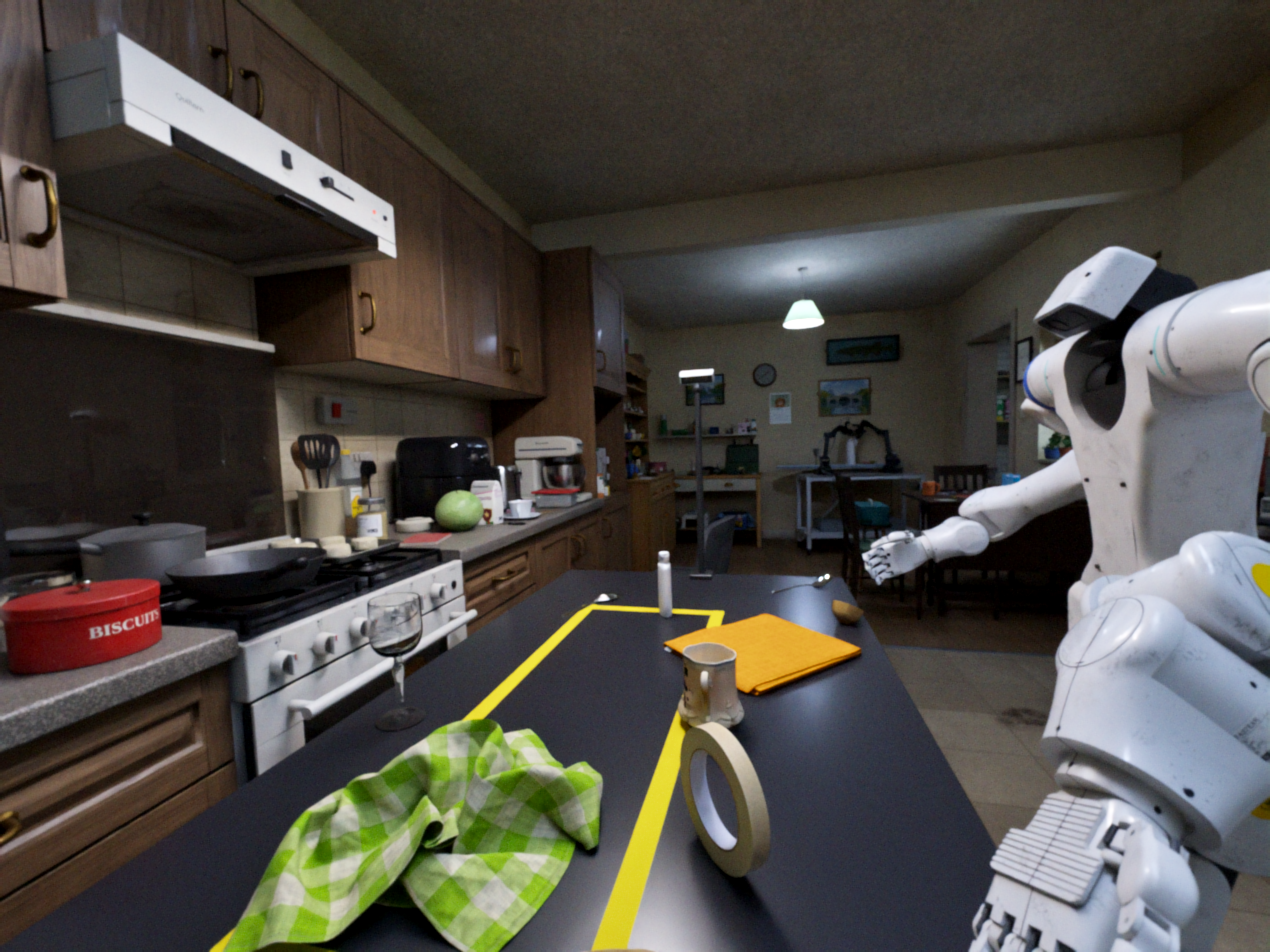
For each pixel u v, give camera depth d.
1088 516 3.107
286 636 0.866
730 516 2.557
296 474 1.593
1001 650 2.845
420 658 1.195
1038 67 2.009
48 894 0.595
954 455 5.502
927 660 2.749
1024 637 3.015
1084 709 0.310
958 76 2.045
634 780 0.582
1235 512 0.539
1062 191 2.605
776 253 3.918
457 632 1.340
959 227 3.538
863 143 2.490
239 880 0.462
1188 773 0.278
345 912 0.421
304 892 0.424
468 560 1.415
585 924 0.409
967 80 2.070
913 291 5.070
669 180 2.780
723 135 2.388
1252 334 0.406
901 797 0.541
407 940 0.400
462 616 1.269
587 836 0.484
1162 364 0.496
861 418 5.970
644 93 2.085
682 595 1.285
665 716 0.717
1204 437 0.524
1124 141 2.531
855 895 0.427
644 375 5.429
